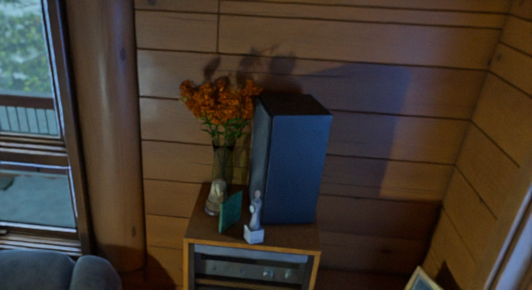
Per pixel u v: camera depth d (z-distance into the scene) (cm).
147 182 214.8
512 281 148.0
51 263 201.3
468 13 161.6
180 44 180.0
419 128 185.1
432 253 205.7
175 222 224.6
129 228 224.2
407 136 187.4
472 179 174.0
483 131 170.1
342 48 173.1
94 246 242.0
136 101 195.3
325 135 161.5
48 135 221.6
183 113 194.6
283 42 174.7
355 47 172.3
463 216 178.5
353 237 216.0
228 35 175.9
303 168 167.6
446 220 194.1
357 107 183.9
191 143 201.8
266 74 181.7
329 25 169.5
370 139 190.1
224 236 171.8
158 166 209.5
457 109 179.3
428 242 211.8
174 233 228.1
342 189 203.7
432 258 205.3
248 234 167.2
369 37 169.9
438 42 167.8
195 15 173.7
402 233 211.5
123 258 233.0
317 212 211.5
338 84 180.2
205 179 209.9
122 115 193.7
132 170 208.9
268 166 165.8
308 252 166.2
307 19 169.5
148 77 188.5
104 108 191.4
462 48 167.8
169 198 217.8
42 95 449.9
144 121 198.8
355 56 174.0
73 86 197.1
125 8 174.0
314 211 178.3
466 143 182.3
